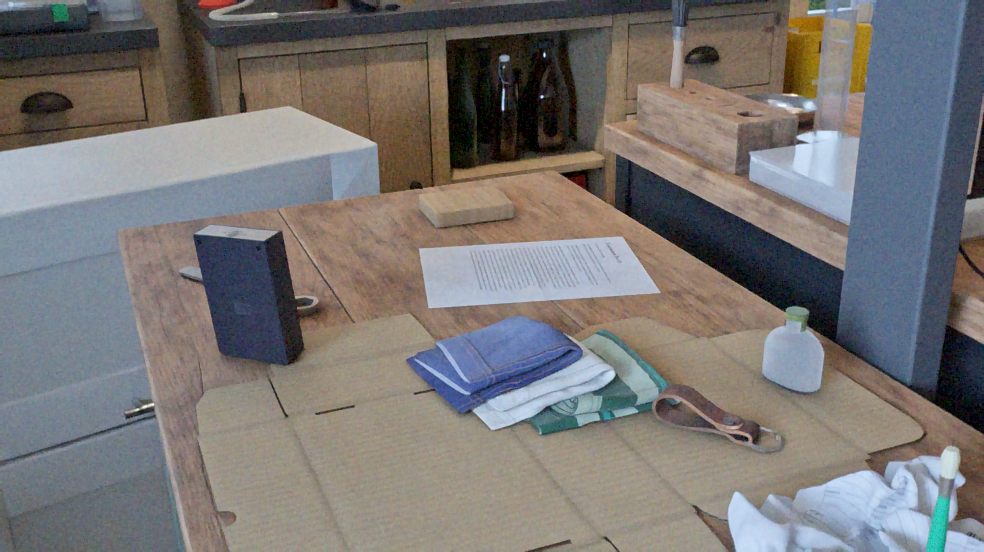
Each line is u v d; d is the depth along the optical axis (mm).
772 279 1205
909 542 666
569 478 766
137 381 1664
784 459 784
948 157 826
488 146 2884
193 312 1059
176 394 901
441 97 2494
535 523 717
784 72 3066
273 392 895
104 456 1670
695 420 832
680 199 1365
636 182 1468
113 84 2253
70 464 1641
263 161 1694
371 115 2445
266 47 2303
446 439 819
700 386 891
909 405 861
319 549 695
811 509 714
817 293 1133
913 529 665
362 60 2392
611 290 1090
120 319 1623
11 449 1580
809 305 1149
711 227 1307
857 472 767
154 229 1291
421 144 2516
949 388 974
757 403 862
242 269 913
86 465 1657
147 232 1282
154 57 2265
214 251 919
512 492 751
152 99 2294
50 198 1535
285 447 813
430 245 1222
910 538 666
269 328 928
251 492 757
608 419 843
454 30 2449
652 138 1411
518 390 865
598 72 2732
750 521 668
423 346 972
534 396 846
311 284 1121
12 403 1564
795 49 3006
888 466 740
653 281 1111
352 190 1783
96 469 1669
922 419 840
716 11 2692
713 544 692
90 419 1638
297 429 838
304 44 2331
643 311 1041
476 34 2472
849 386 886
